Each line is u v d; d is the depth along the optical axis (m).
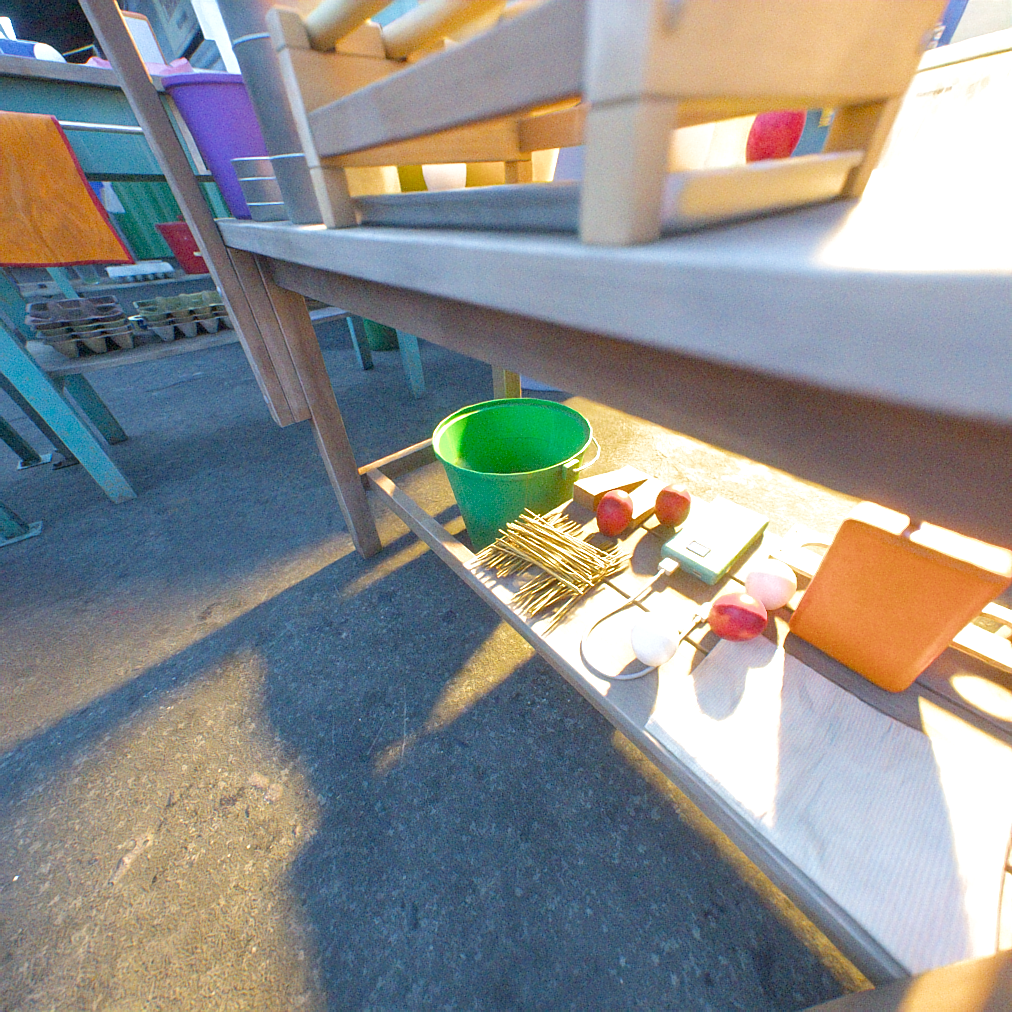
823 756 0.332
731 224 0.151
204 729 0.573
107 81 0.759
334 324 2.327
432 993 0.380
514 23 0.118
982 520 0.111
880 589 0.337
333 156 0.239
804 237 0.113
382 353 1.851
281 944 0.410
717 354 0.108
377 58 0.243
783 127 0.390
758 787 0.317
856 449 0.124
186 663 0.657
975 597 0.295
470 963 0.391
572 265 0.131
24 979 0.414
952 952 0.256
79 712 0.608
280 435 1.270
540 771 0.508
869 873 0.279
